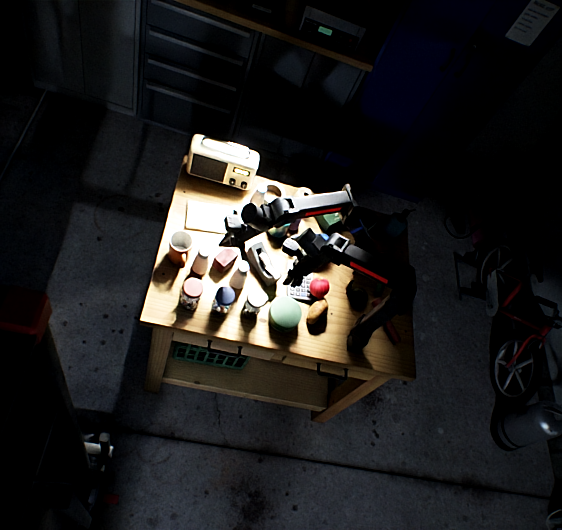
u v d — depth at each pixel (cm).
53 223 247.7
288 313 162.3
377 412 255.2
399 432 253.7
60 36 255.3
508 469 264.0
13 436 67.8
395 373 169.9
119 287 242.6
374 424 251.4
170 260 161.8
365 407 254.4
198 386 212.8
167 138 298.7
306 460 231.3
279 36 239.8
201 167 176.2
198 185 181.7
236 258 168.3
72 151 272.1
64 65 270.3
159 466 209.5
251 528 209.4
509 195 367.0
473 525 242.3
